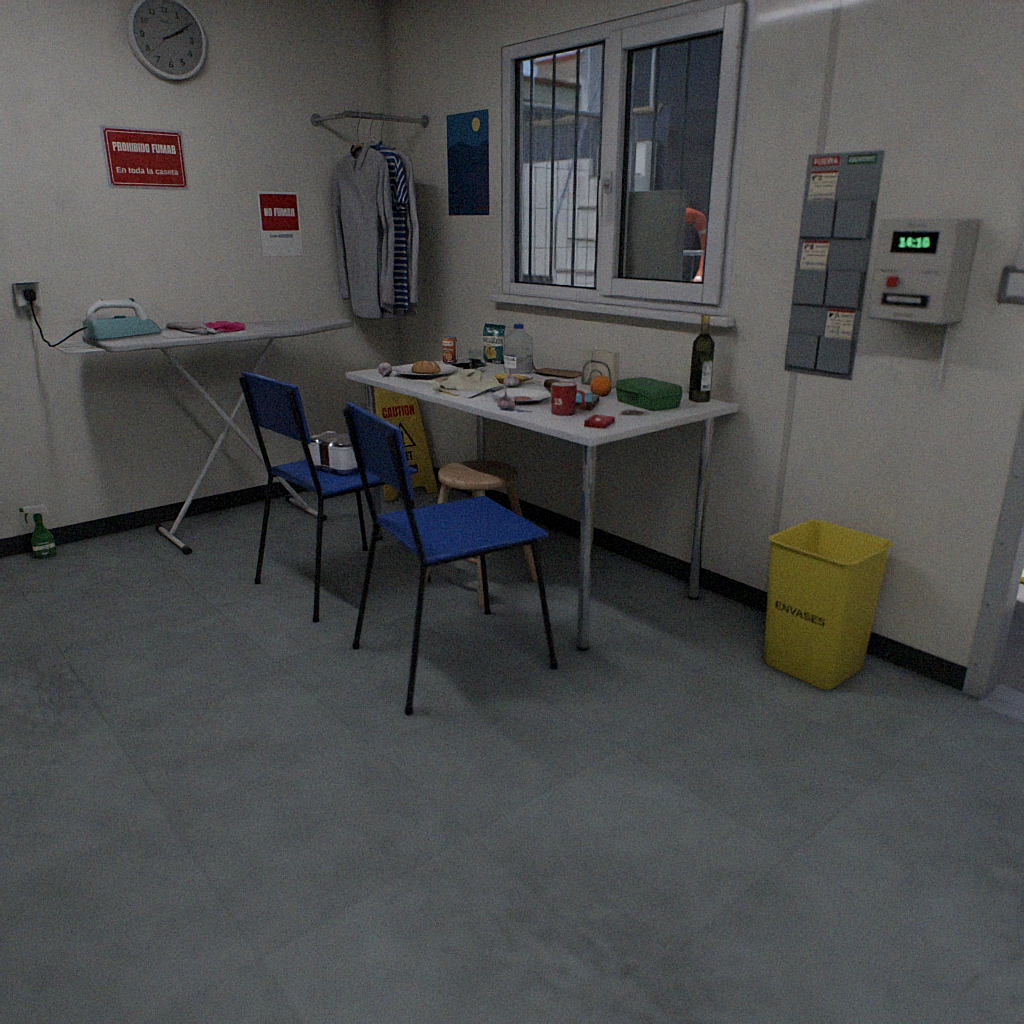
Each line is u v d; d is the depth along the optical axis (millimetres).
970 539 2284
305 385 4009
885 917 1609
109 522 3561
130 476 3573
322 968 1495
